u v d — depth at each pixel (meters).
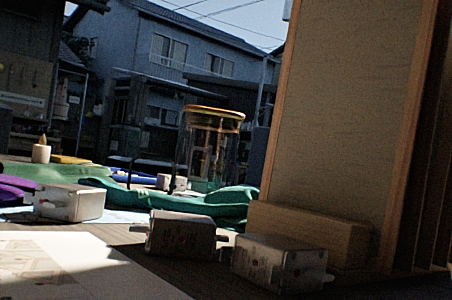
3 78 4.943
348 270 0.326
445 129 0.376
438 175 0.376
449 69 0.380
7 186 0.426
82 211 0.406
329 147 0.381
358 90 0.366
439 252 0.401
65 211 0.398
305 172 0.397
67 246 0.317
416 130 0.327
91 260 0.290
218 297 0.256
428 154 0.346
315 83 0.401
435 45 0.348
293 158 0.409
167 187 0.832
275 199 0.420
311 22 0.413
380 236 0.336
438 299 0.328
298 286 0.287
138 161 3.269
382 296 0.312
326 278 0.280
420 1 0.335
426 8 0.330
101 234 0.375
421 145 0.351
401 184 0.328
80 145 8.592
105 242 0.349
